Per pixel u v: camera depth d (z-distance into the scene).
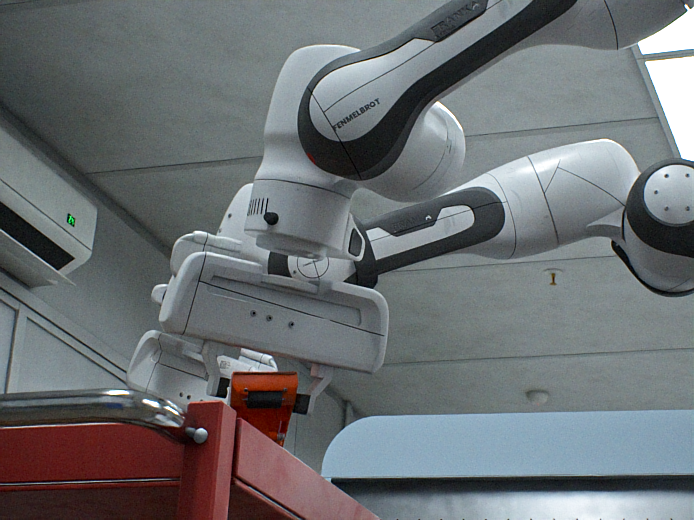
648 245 1.774
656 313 7.055
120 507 1.186
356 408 8.637
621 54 5.000
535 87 5.226
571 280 6.756
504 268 6.677
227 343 1.435
